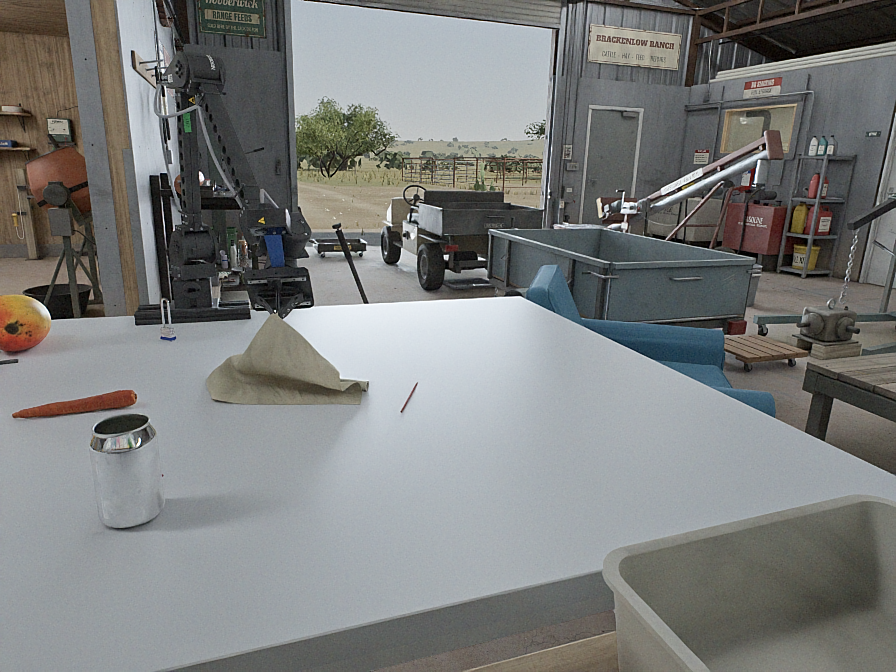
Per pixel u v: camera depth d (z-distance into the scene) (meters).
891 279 5.100
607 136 9.038
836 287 6.624
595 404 1.039
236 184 1.194
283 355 1.017
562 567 0.615
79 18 2.726
